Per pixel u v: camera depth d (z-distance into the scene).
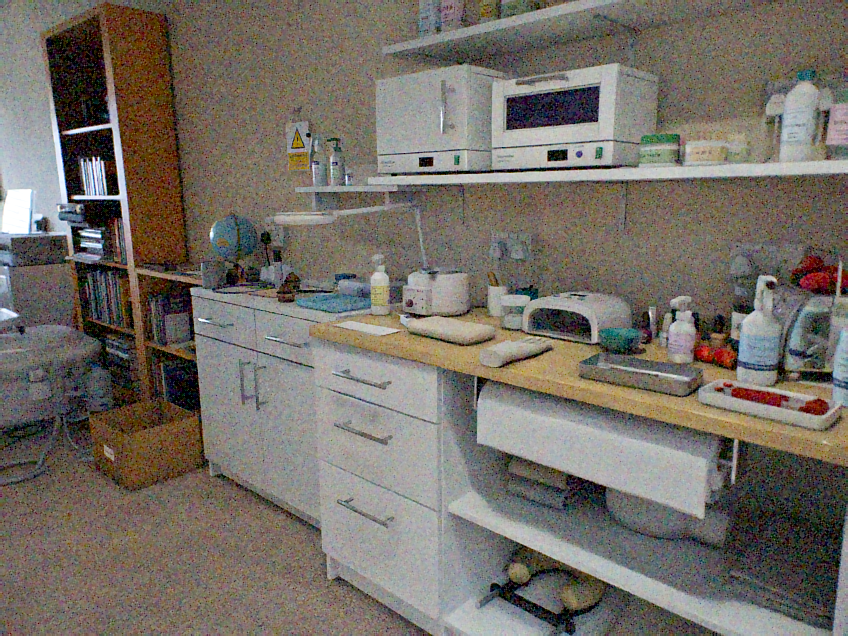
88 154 3.668
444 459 1.520
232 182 2.964
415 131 1.724
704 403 1.083
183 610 1.799
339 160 2.272
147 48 3.068
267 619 1.755
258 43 2.660
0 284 3.984
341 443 1.755
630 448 1.163
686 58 1.517
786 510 1.472
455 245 2.093
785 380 1.224
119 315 3.445
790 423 0.991
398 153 1.782
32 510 2.380
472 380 1.564
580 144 1.420
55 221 4.650
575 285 1.809
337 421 1.752
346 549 1.814
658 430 1.143
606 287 1.745
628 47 1.607
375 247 2.361
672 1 1.355
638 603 1.553
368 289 2.114
